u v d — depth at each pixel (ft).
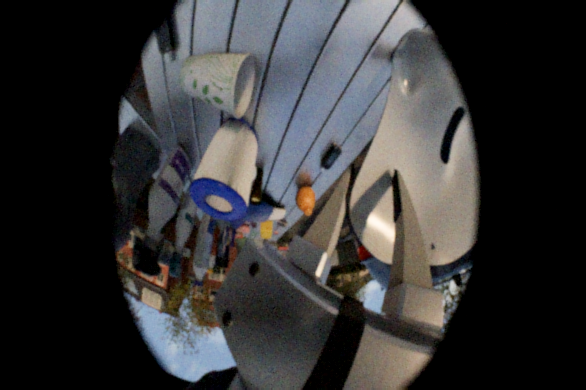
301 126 0.717
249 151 0.615
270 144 0.802
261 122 0.669
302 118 0.675
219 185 0.386
